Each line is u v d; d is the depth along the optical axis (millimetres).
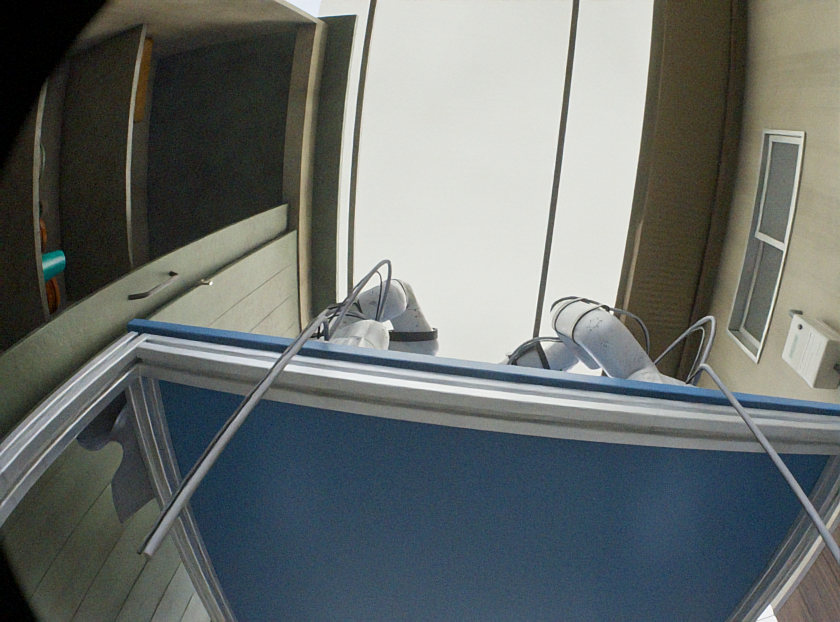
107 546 608
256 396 393
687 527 698
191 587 911
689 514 685
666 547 716
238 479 658
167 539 833
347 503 670
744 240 2012
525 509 672
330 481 653
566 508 672
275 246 1398
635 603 782
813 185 1434
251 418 609
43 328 484
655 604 788
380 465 639
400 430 614
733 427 564
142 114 1052
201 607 943
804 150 1463
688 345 2421
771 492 674
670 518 687
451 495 660
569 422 569
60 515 484
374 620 804
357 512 678
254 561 743
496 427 559
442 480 649
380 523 686
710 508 682
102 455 629
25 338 442
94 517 581
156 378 534
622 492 661
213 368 527
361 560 725
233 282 1148
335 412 603
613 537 701
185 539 670
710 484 660
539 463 636
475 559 718
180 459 647
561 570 732
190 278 968
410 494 660
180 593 853
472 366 582
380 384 536
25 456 290
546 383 586
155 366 532
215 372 541
